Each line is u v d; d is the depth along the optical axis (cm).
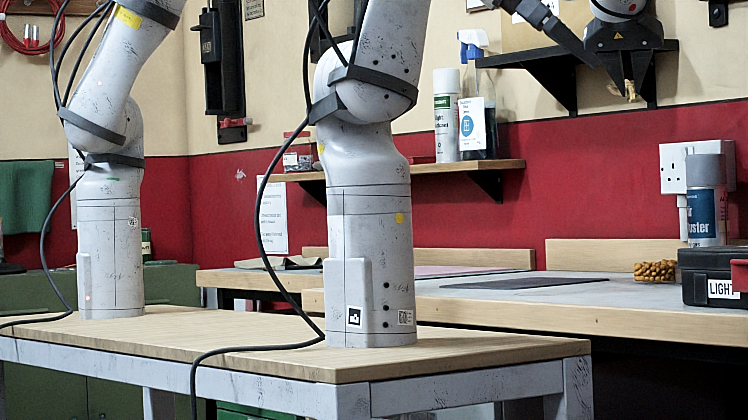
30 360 213.1
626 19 202.6
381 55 163.5
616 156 280.1
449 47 323.2
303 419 326.7
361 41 163.4
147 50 221.0
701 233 247.7
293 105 380.6
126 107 225.1
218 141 414.6
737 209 255.1
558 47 265.9
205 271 357.4
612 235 281.9
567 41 221.1
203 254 427.0
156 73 427.9
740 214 254.6
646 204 273.8
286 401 154.5
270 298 341.3
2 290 371.4
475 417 230.5
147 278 391.1
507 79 306.7
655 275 241.2
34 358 211.8
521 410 228.9
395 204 165.6
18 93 407.2
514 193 306.2
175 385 175.4
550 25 220.4
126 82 221.0
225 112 409.2
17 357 217.3
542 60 285.9
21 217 399.6
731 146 254.6
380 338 164.8
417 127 334.5
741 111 253.5
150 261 404.2
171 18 221.1
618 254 278.2
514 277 277.1
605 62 212.2
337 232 166.3
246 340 179.3
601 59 211.8
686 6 263.3
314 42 365.4
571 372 162.0
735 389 257.2
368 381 149.7
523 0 224.0
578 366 162.5
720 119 257.6
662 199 270.3
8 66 405.9
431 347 162.1
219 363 165.8
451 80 311.8
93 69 221.9
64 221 413.3
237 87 403.4
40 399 376.0
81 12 415.0
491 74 311.1
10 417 372.0
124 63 220.5
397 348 162.6
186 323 208.6
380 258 164.8
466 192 320.1
